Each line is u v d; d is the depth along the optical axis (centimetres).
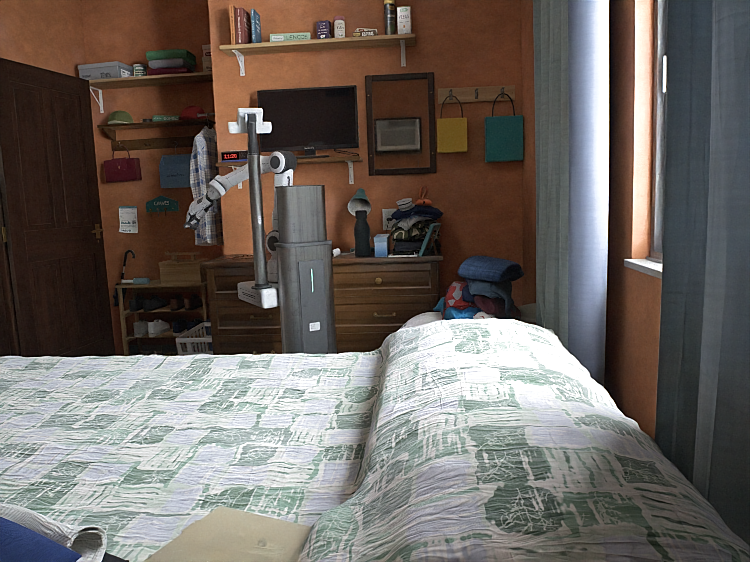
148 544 83.8
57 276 377.5
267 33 319.0
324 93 311.1
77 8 420.6
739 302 81.9
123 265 441.1
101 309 419.0
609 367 178.9
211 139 360.0
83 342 401.4
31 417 136.6
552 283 182.3
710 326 85.7
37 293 359.8
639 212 155.6
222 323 300.3
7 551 66.2
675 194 98.7
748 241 80.1
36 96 358.1
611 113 170.2
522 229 324.7
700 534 59.9
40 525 73.9
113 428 128.0
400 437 92.9
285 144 316.6
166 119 416.5
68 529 72.8
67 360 182.5
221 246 445.1
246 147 329.1
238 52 312.4
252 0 316.9
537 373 117.4
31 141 354.7
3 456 114.7
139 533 86.6
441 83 316.3
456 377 116.4
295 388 151.6
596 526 60.3
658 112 149.1
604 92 152.6
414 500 70.8
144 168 440.6
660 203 152.5
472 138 319.4
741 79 77.9
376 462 89.0
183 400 145.5
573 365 127.1
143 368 174.6
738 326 82.4
